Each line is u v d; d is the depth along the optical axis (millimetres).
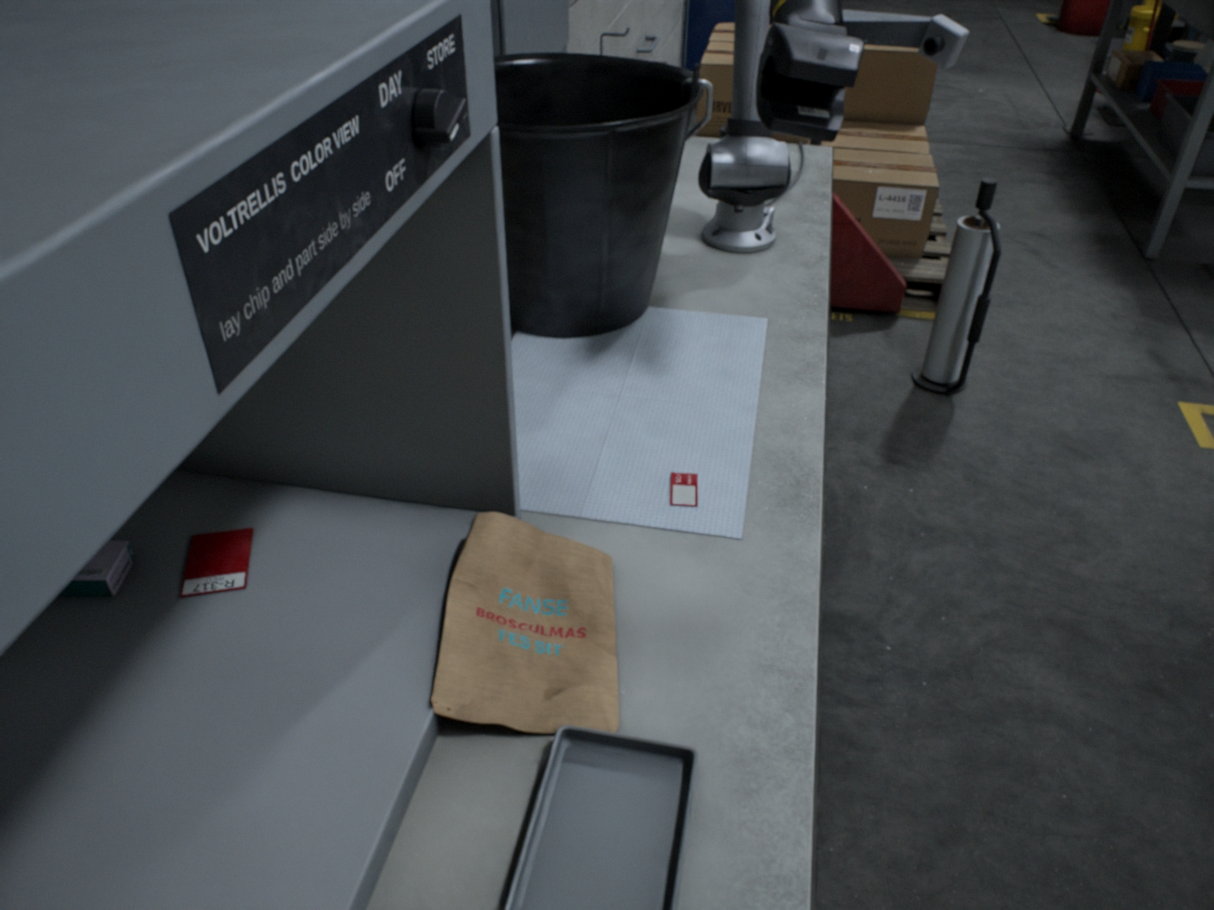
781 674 729
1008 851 1581
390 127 469
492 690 688
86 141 326
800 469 937
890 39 917
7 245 258
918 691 1849
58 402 271
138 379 305
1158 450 2495
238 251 351
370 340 749
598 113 1208
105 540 299
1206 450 2496
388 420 793
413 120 495
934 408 2647
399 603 745
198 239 326
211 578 763
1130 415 2626
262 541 802
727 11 4581
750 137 1281
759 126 1276
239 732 646
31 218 272
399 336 741
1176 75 3885
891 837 1600
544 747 674
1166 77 3897
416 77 493
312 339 760
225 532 808
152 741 640
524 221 1035
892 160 3180
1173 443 2520
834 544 2190
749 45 1241
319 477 849
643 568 822
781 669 733
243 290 358
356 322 741
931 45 904
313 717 657
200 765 625
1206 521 2265
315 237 408
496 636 724
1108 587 2083
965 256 2484
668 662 738
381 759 630
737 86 1267
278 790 611
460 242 682
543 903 579
